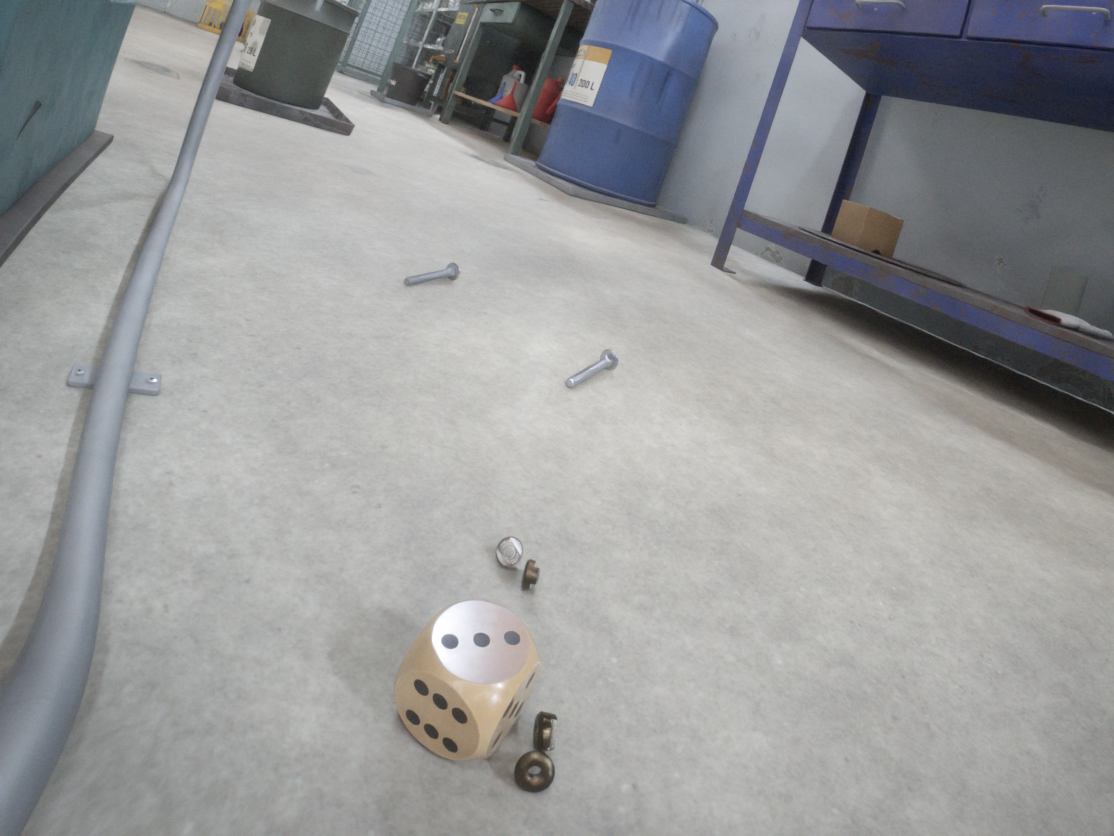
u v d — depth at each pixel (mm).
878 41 1318
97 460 162
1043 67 1088
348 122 1430
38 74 289
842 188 1845
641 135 2089
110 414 190
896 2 1214
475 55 3341
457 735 134
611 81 2068
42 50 283
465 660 146
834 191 1819
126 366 226
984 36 1080
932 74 1406
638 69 2071
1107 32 911
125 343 239
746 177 1432
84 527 132
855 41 1380
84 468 155
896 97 1758
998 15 1070
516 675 148
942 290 1014
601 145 2049
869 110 1856
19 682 88
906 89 1628
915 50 1284
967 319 965
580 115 2083
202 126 521
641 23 2079
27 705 85
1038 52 1030
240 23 529
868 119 1849
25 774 79
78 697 93
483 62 3387
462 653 149
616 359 518
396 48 3509
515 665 151
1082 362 814
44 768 81
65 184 385
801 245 1262
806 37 1492
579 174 2044
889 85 1653
